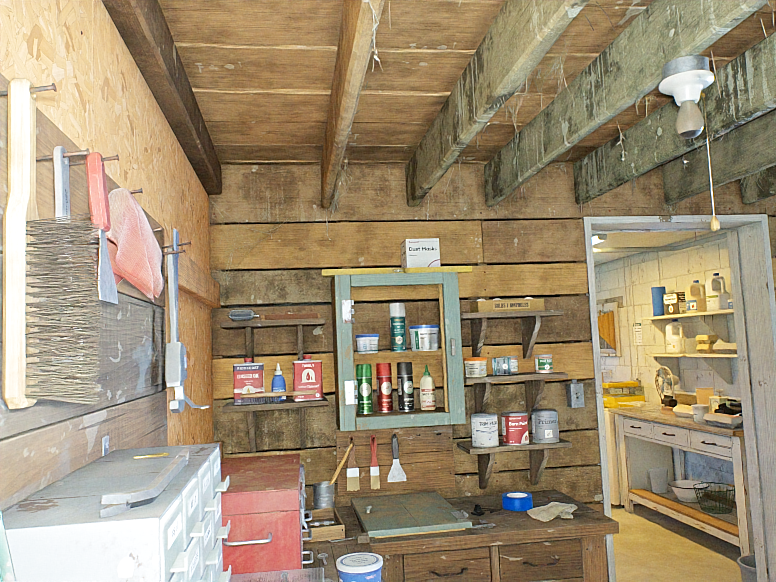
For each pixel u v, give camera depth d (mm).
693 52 1409
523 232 2892
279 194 2748
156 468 786
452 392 2526
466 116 1854
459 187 2868
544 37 1310
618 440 5673
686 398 5544
